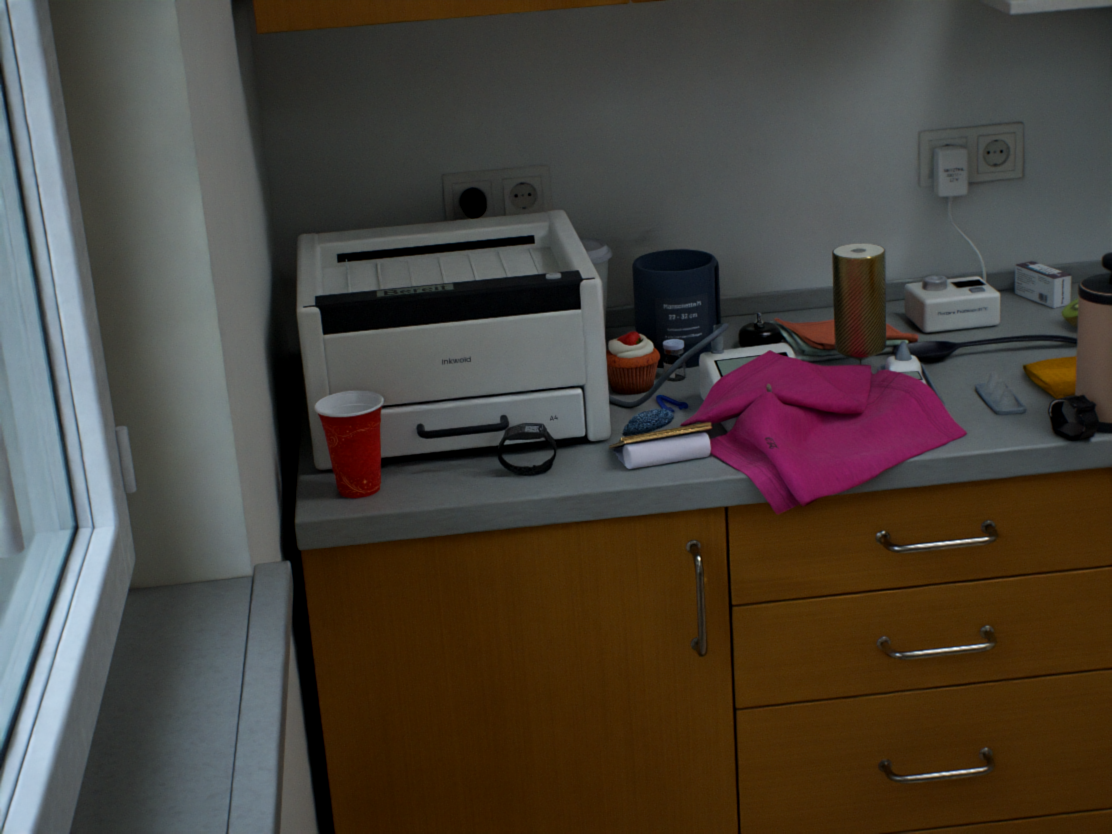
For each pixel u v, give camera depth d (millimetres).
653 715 2359
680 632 2324
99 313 1724
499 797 2376
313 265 2420
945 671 2381
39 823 1232
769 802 2418
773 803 2420
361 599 2266
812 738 2394
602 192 2743
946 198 2799
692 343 2588
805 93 2725
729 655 2342
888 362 2464
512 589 2282
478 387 2311
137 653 1689
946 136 2759
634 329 2772
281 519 2283
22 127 1550
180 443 1773
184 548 1808
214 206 1814
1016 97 2759
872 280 2470
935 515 2307
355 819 2365
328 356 2275
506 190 2718
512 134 2701
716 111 2720
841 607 2336
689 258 2648
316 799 2416
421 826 2378
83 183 1683
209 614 1753
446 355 2292
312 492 2275
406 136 2686
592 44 2670
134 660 1677
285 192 2695
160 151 1680
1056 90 2762
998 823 2465
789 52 2702
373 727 2325
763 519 2285
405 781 2354
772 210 2778
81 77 1652
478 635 2298
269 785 1466
